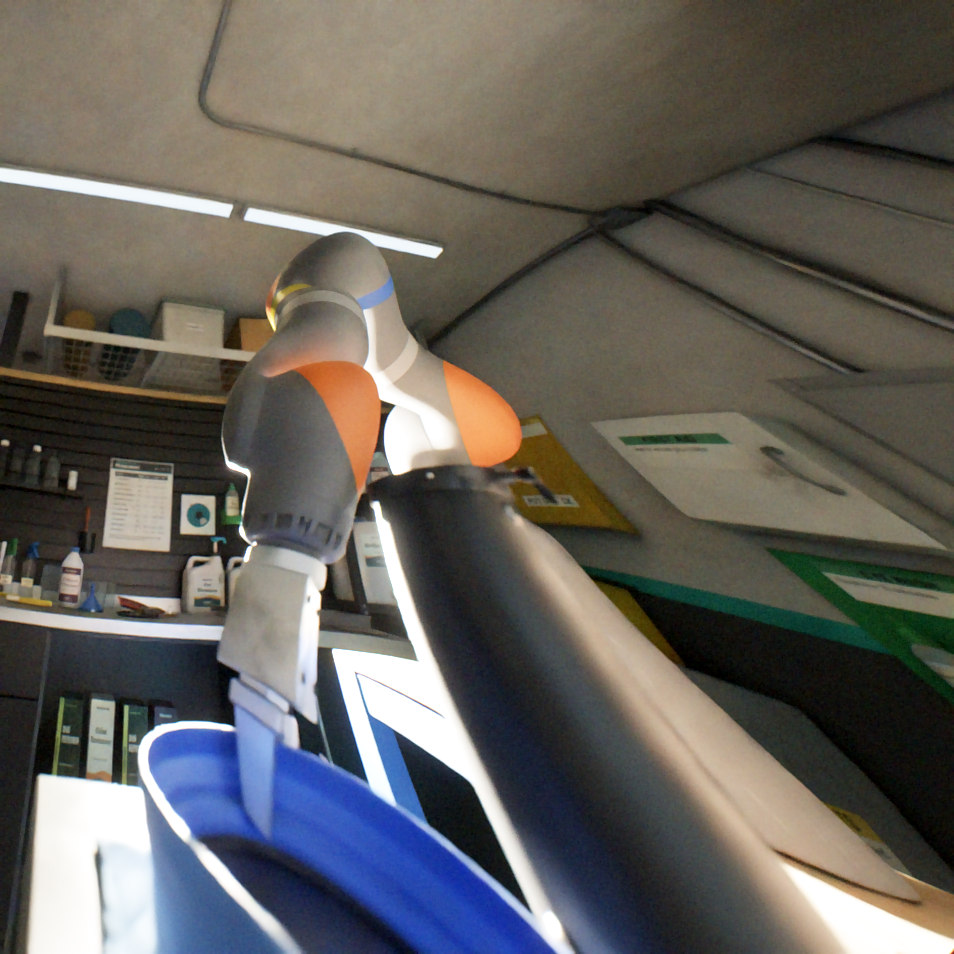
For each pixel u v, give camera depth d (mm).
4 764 891
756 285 1397
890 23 1151
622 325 1613
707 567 1434
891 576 1236
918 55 1205
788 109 1307
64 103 1639
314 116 1538
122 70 1510
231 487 1905
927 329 1225
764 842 187
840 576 1280
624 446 1508
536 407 1846
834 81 1249
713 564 1426
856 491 1213
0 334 3049
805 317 1334
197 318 2369
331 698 1023
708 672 1446
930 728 1216
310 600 265
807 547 1315
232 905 136
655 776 187
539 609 214
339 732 989
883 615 1244
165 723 1063
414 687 489
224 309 2414
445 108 1395
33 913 173
